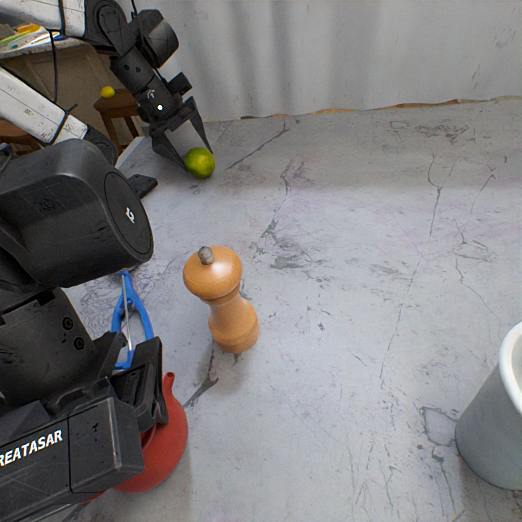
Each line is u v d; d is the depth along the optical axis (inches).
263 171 24.01
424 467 10.67
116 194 6.61
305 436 11.89
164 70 28.96
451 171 20.27
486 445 8.77
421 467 10.69
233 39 26.08
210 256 11.04
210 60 27.32
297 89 27.41
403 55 24.35
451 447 10.90
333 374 13.21
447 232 17.08
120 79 20.47
